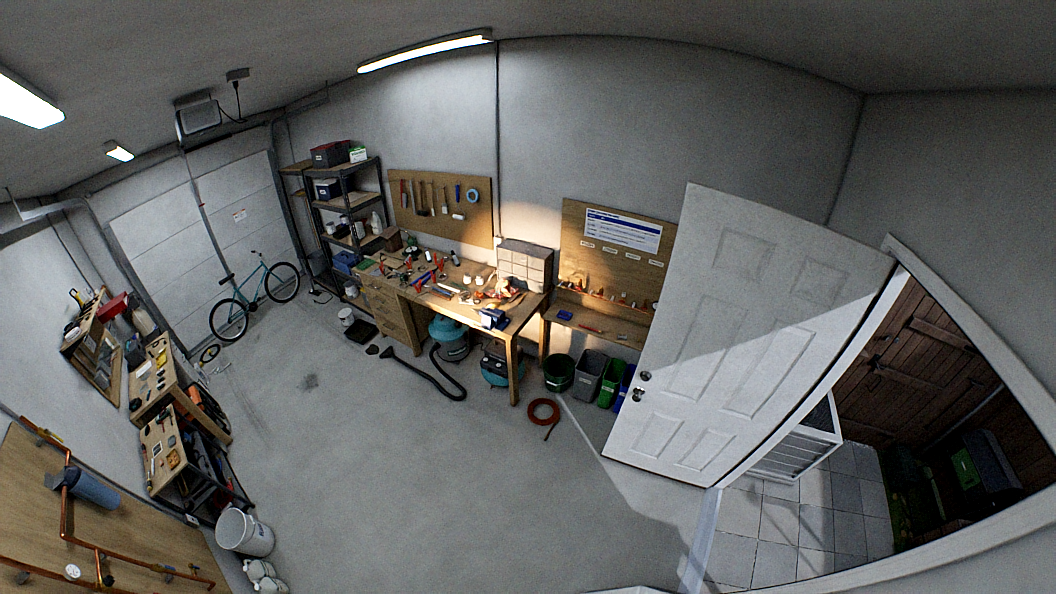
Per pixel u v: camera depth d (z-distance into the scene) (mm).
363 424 2286
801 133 1078
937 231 422
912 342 1190
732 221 941
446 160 2271
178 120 734
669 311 1263
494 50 1586
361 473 1916
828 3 309
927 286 451
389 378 2730
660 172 1621
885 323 1293
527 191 2110
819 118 979
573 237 2119
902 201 592
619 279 2122
